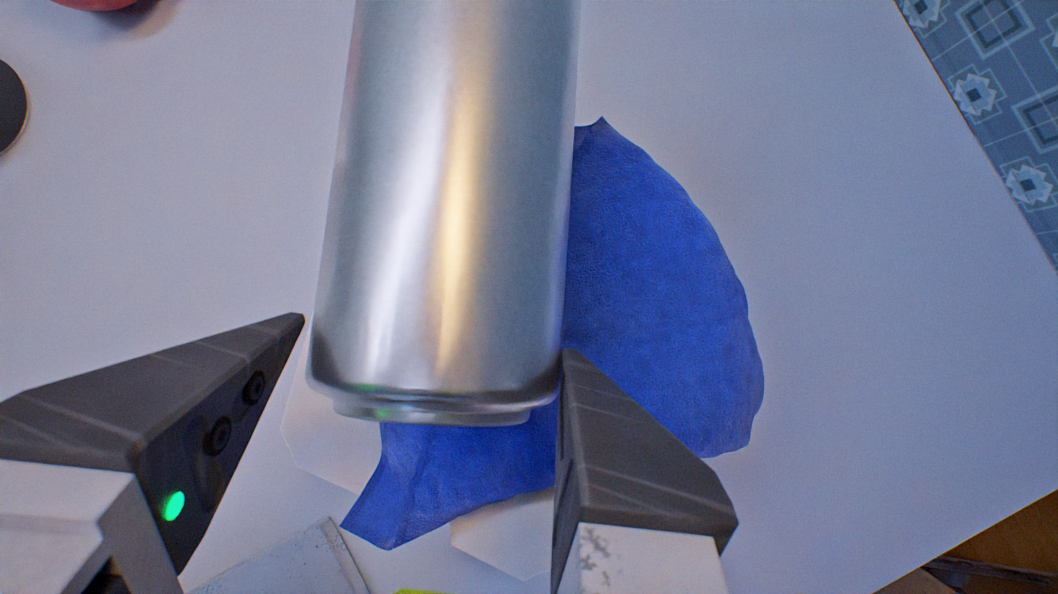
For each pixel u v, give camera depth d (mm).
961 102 332
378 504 234
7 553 69
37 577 68
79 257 334
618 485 85
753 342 204
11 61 340
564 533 94
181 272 333
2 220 335
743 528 323
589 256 195
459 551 324
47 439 76
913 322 329
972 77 318
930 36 329
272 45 340
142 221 335
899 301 330
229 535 325
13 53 341
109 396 87
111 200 336
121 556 77
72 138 338
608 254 196
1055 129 289
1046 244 328
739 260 332
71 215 335
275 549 310
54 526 72
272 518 325
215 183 336
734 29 339
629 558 78
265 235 334
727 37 339
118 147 337
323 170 336
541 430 195
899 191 333
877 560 322
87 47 341
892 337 329
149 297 332
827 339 329
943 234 332
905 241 332
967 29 306
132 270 333
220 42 340
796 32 339
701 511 83
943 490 324
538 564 212
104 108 339
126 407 85
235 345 112
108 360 331
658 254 197
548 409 193
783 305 330
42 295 333
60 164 337
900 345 328
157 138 337
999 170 332
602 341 189
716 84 337
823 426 326
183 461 89
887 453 325
